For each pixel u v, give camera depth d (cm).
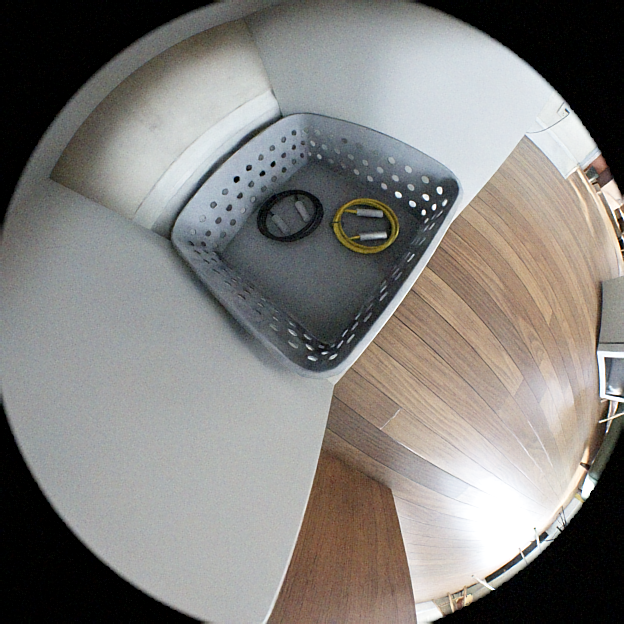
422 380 28.1
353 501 19.2
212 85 10.2
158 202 19.8
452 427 25.9
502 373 24.9
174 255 22.4
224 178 21.6
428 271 29.4
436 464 25.4
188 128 14.6
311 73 11.2
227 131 19.4
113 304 6.6
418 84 7.1
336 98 15.0
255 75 12.4
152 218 20.6
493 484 20.2
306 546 8.9
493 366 25.5
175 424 5.4
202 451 5.3
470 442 24.6
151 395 5.5
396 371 29.0
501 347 25.5
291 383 17.6
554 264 22.1
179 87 6.9
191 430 5.8
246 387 11.9
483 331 26.6
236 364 13.5
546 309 22.8
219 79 9.8
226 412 8.4
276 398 13.3
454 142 11.8
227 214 26.9
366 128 17.0
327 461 26.5
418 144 15.9
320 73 10.9
